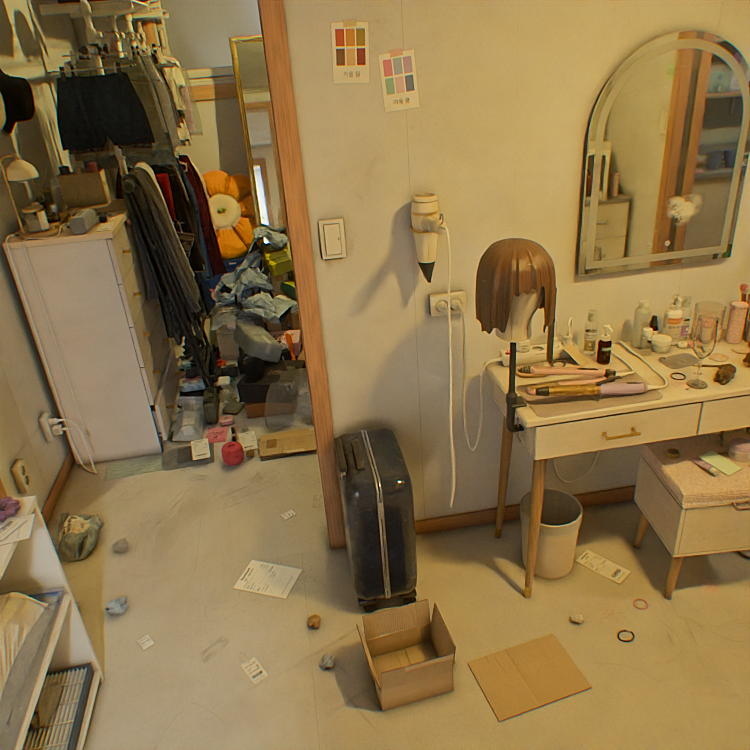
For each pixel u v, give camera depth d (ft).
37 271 9.059
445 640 6.461
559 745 5.908
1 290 8.827
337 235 6.573
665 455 7.146
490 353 7.496
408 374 7.447
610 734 5.965
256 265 14.300
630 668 6.550
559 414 6.228
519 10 5.956
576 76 6.292
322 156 6.246
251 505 9.265
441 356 7.412
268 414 11.404
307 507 9.140
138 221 10.623
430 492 8.248
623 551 7.975
